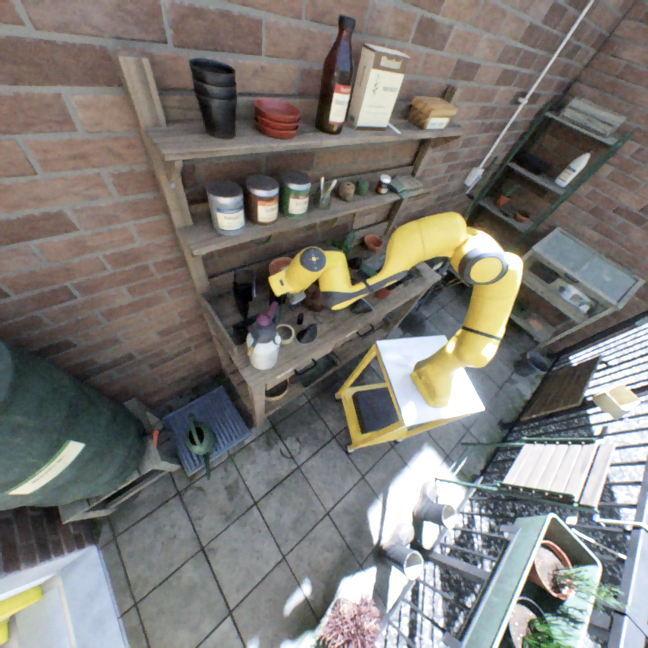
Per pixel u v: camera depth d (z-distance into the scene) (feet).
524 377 7.830
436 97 3.340
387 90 2.517
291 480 5.014
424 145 4.088
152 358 4.025
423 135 3.150
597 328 7.582
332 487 5.094
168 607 3.776
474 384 7.280
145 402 4.861
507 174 7.565
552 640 2.060
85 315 2.801
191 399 5.473
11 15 1.316
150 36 1.641
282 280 2.468
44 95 1.561
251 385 3.049
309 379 5.543
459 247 2.110
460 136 3.709
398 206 4.929
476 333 2.498
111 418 2.936
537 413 5.286
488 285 2.242
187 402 5.422
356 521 4.859
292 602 4.074
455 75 3.516
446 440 6.155
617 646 1.964
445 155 4.893
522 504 5.690
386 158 3.925
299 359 3.381
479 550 5.021
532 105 5.572
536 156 7.006
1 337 2.433
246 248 3.516
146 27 1.605
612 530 2.743
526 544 2.543
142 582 3.862
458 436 6.279
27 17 1.348
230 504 4.606
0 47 1.360
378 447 5.726
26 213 1.905
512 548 2.635
